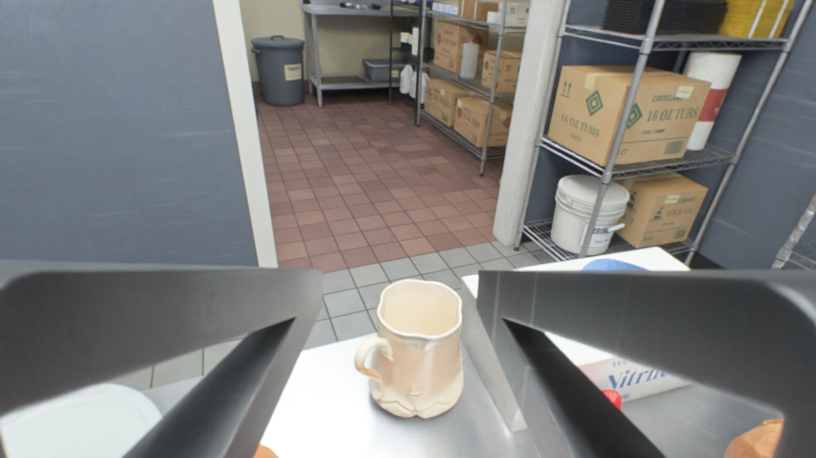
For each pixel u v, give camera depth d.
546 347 0.079
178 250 1.591
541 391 0.069
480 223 2.453
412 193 2.748
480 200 2.711
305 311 0.090
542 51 1.756
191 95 1.356
